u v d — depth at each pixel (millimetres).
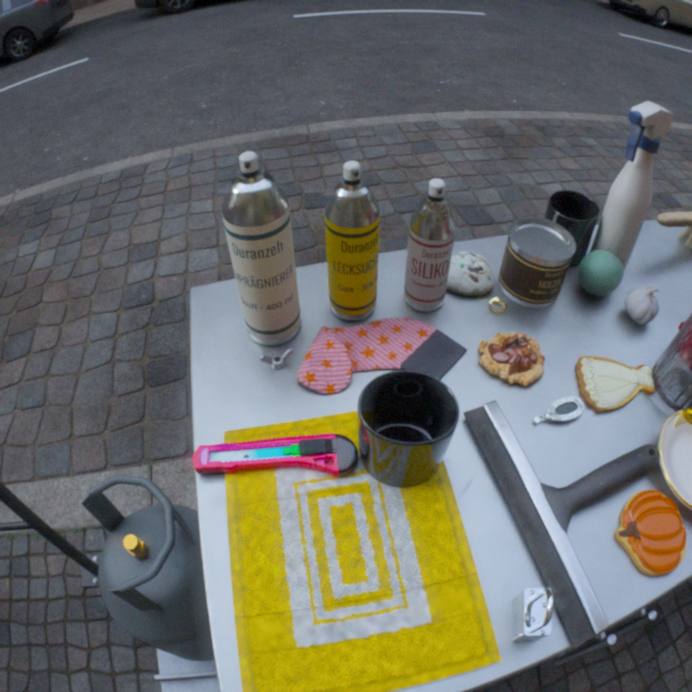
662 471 407
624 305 587
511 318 573
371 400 428
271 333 532
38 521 931
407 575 376
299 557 389
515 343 530
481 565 382
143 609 728
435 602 360
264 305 501
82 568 1193
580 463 441
